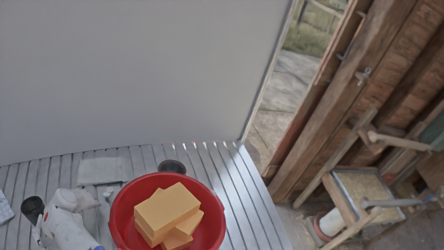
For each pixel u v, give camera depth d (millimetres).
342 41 743
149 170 1047
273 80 2973
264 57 732
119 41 659
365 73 748
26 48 615
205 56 735
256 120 2418
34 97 794
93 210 951
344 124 1209
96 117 939
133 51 699
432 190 1286
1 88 722
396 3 446
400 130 1180
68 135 999
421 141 1019
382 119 1062
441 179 1182
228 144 1142
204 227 905
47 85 762
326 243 1660
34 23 546
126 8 557
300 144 1342
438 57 641
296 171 1512
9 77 693
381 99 989
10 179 1033
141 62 742
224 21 609
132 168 1068
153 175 855
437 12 449
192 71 792
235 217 950
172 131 1066
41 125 920
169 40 672
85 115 920
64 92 805
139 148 1128
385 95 956
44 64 684
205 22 614
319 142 1251
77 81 773
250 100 926
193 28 635
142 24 612
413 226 1845
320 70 927
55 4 508
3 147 974
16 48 605
